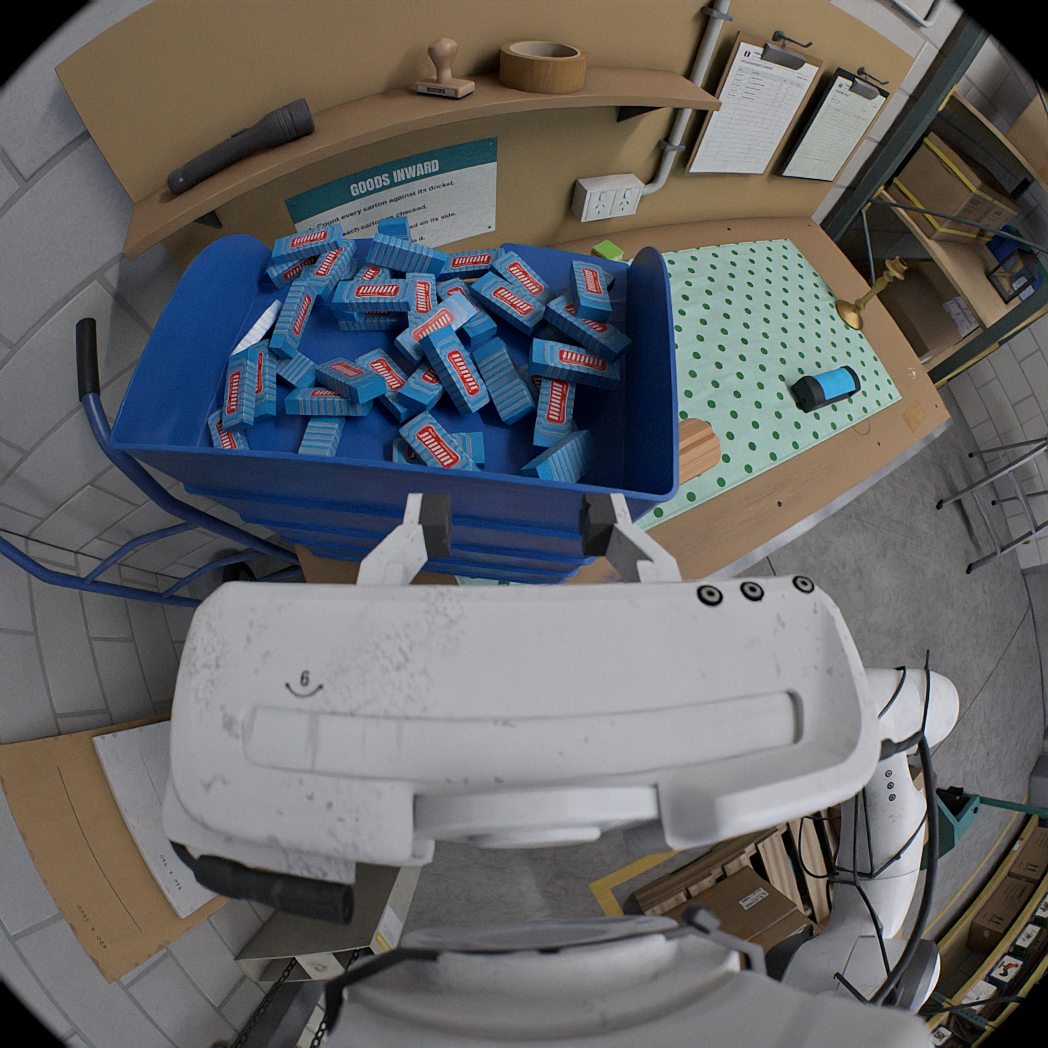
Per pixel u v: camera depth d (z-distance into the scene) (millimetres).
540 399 299
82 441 581
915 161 556
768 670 106
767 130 506
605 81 356
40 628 619
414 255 310
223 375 318
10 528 575
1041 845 943
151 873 557
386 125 308
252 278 323
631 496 215
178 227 289
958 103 307
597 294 293
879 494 1679
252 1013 511
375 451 311
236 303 311
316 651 105
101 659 813
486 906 1243
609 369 296
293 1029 502
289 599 115
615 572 611
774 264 776
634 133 512
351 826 78
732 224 798
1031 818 1200
